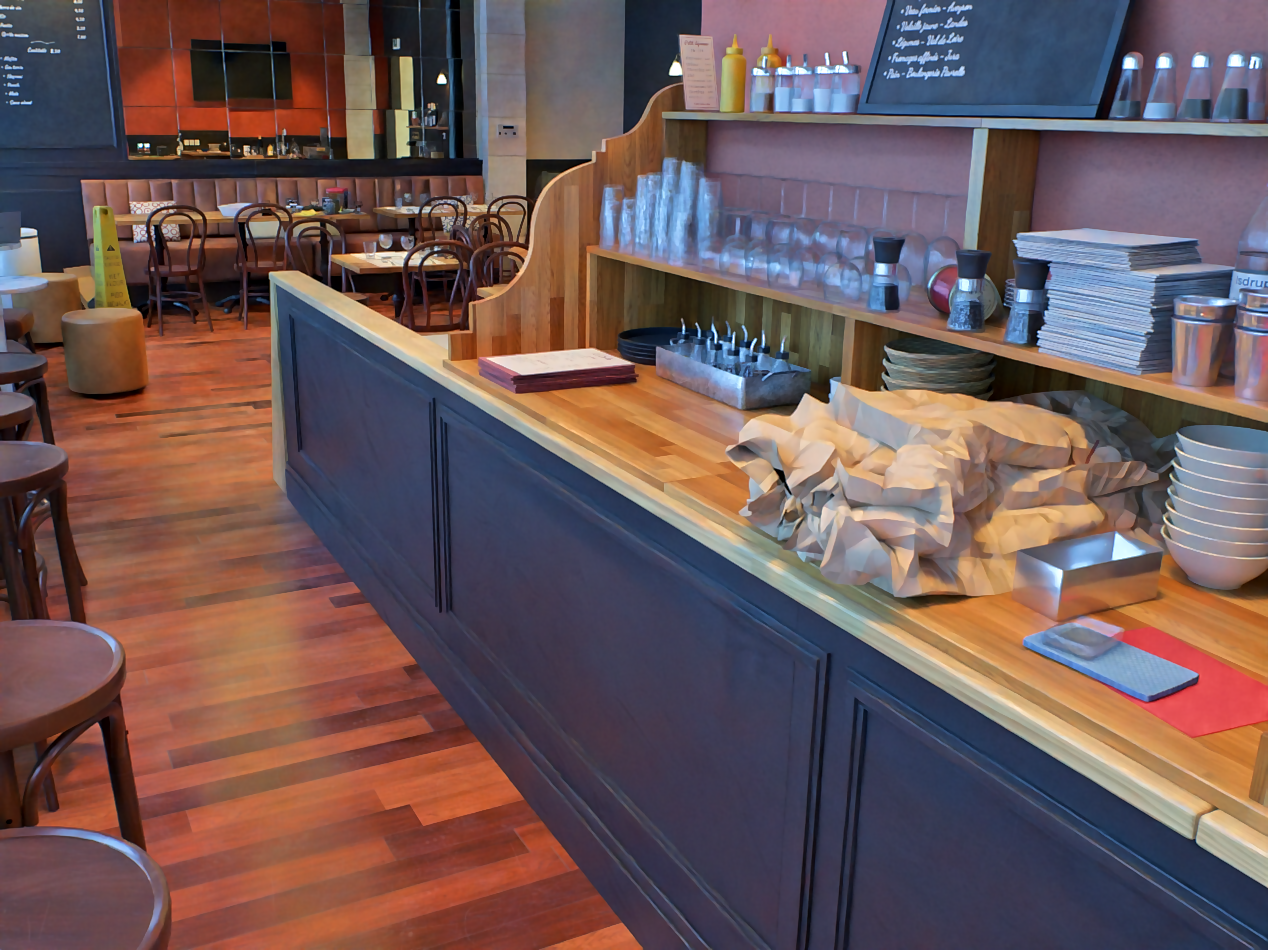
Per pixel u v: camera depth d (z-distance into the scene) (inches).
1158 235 79.78
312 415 179.48
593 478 93.48
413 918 97.72
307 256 408.08
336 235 421.64
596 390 110.21
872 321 85.50
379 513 151.98
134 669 139.78
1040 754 54.34
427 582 136.92
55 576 166.72
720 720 80.28
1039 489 68.00
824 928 72.06
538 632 107.97
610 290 127.20
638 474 86.73
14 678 68.46
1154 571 63.79
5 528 104.59
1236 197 74.41
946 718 59.81
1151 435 81.31
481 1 434.67
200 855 105.37
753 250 122.70
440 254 283.09
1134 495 72.06
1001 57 86.37
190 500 199.72
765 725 75.24
